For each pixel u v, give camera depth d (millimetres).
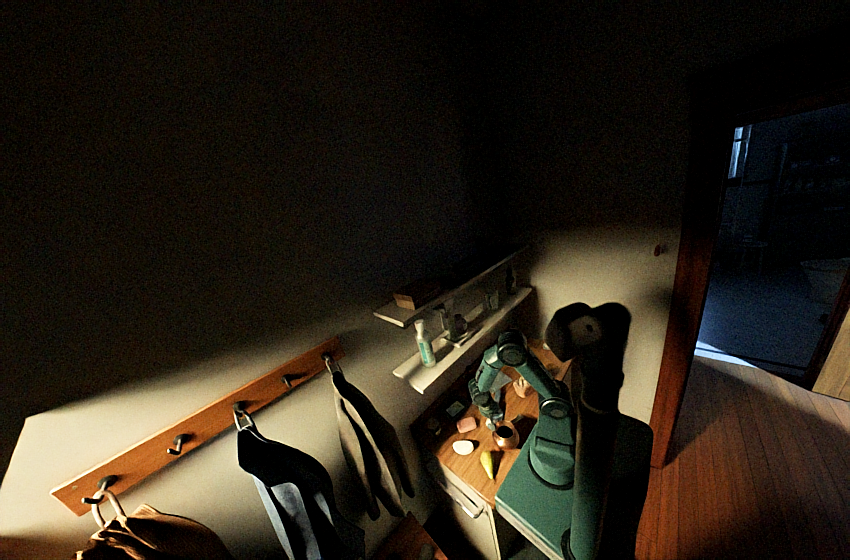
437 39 1037
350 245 841
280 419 719
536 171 1308
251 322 648
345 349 861
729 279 3123
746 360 1906
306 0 658
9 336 374
